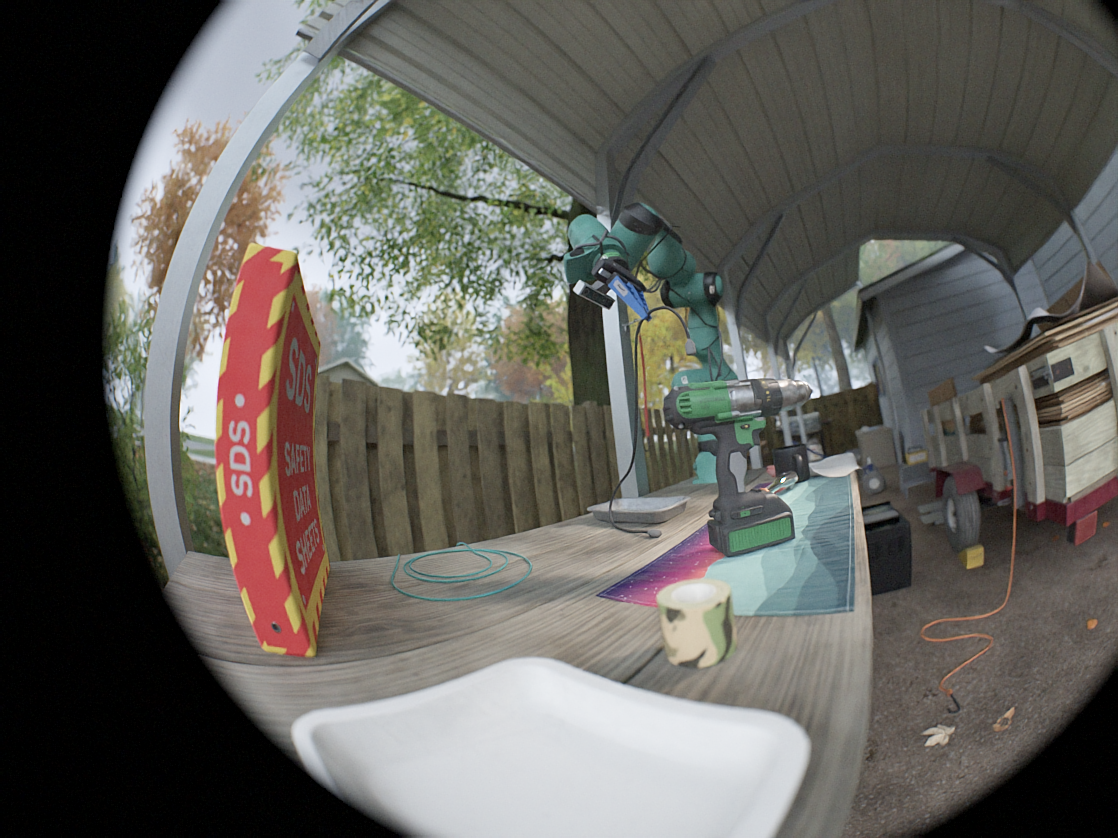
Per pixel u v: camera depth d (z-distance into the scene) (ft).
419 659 0.427
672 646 0.544
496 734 0.253
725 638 0.540
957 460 5.161
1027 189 5.451
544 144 3.593
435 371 83.791
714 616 0.549
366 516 3.526
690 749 0.248
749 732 0.237
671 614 0.561
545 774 0.180
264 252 0.430
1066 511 1.386
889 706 1.476
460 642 0.558
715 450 3.472
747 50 4.203
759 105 5.403
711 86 4.743
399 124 7.514
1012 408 2.788
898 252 103.729
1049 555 2.094
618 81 3.979
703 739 0.254
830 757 0.174
